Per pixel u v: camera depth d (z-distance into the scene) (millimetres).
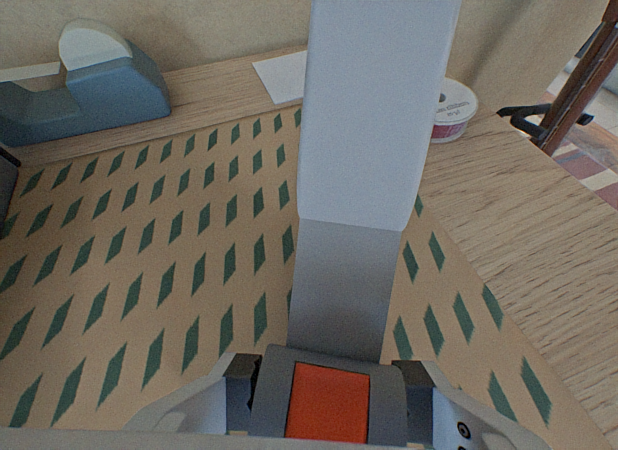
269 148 261
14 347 171
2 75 240
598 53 391
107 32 236
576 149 1483
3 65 301
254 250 204
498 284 187
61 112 259
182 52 344
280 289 187
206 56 357
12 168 239
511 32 504
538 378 157
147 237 211
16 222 220
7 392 159
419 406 84
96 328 176
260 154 257
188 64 357
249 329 174
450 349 166
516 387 155
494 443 63
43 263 201
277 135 271
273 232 212
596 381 158
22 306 185
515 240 205
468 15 445
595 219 214
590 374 160
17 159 247
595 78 408
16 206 228
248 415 89
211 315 179
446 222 214
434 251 201
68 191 236
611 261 196
